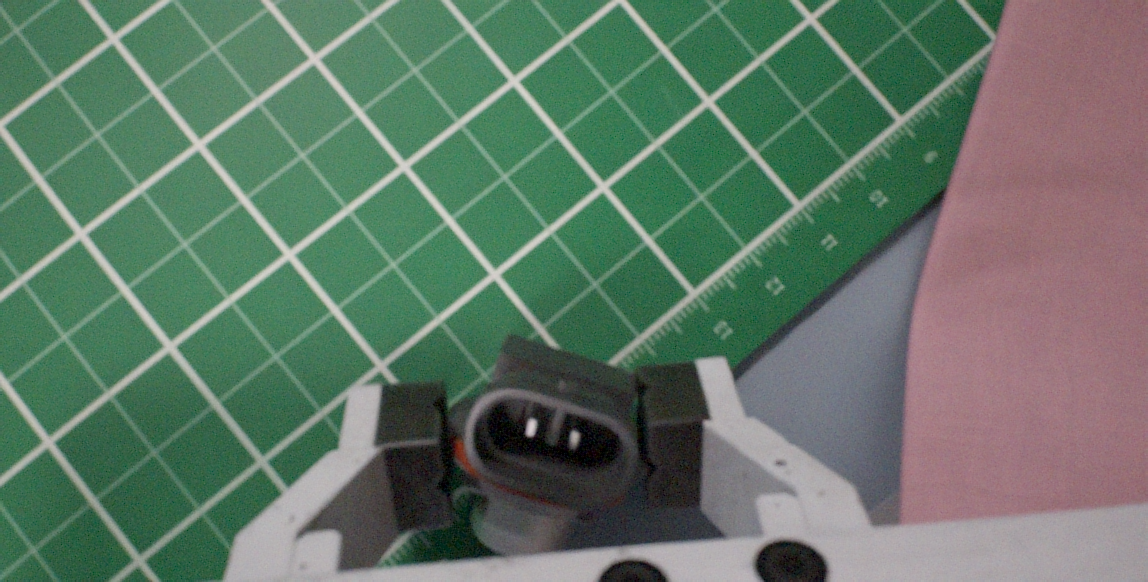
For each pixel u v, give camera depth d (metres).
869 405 0.187
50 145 0.181
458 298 0.182
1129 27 0.196
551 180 0.186
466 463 0.155
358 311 0.181
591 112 0.189
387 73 0.187
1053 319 0.186
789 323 0.188
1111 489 0.167
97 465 0.174
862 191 0.190
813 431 0.186
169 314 0.178
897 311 0.190
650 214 0.187
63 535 0.172
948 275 0.189
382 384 0.164
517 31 0.190
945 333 0.185
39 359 0.176
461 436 0.154
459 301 0.182
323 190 0.183
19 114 0.182
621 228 0.186
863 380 0.187
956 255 0.189
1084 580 0.113
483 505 0.161
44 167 0.181
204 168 0.182
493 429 0.150
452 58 0.188
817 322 0.188
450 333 0.181
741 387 0.186
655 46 0.191
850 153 0.191
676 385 0.159
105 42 0.185
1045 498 0.168
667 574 0.116
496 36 0.189
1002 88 0.191
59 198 0.180
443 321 0.181
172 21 0.186
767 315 0.185
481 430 0.145
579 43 0.190
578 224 0.185
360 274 0.182
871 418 0.187
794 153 0.190
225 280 0.180
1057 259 0.190
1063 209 0.192
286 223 0.182
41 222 0.179
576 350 0.182
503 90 0.188
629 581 0.115
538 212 0.185
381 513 0.153
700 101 0.190
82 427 0.175
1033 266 0.190
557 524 0.160
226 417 0.177
